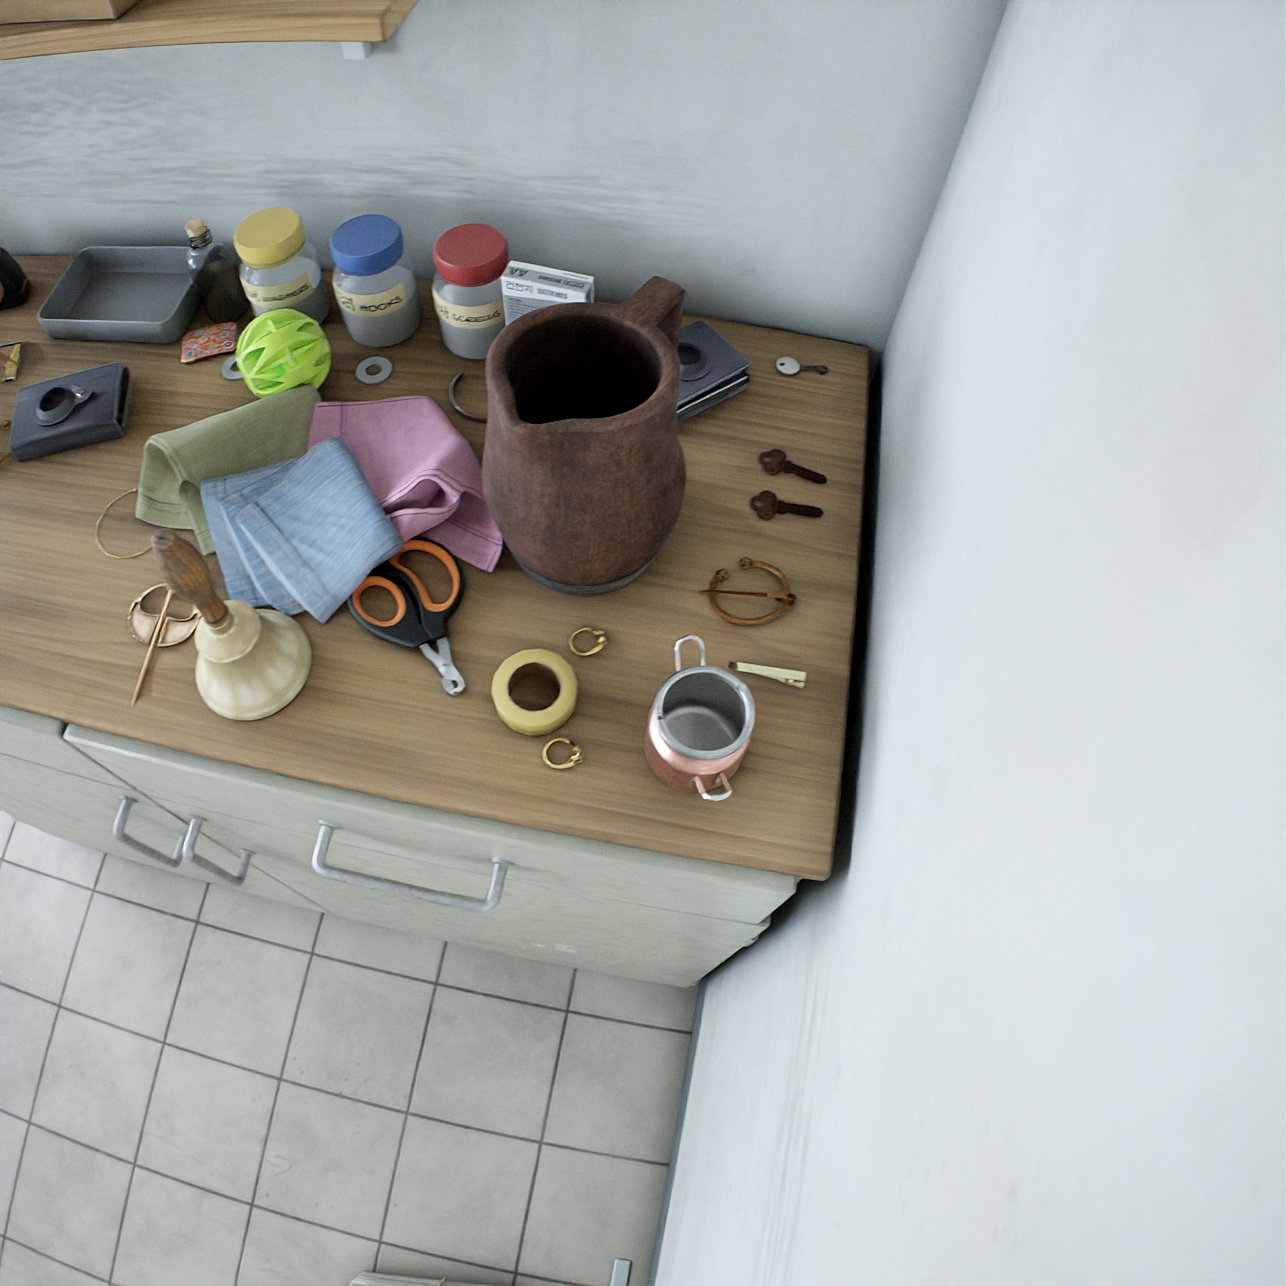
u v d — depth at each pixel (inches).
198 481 24.57
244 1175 45.14
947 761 16.00
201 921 51.41
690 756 19.92
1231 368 8.21
